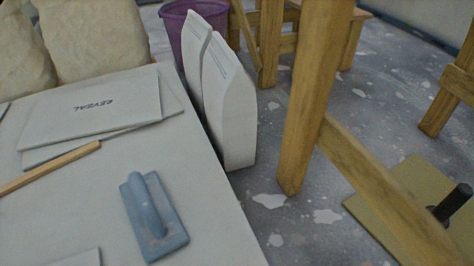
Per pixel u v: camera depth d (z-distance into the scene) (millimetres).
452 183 598
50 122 600
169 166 523
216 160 536
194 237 412
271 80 918
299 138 455
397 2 1453
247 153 623
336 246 505
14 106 707
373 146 712
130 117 606
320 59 335
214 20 855
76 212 444
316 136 459
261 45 823
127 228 423
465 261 241
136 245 401
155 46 1237
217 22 870
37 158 528
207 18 834
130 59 878
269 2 706
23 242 396
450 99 638
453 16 1144
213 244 403
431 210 530
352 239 515
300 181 561
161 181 495
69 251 390
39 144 548
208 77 533
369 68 1055
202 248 399
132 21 811
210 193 474
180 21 830
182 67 1002
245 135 574
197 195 471
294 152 490
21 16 690
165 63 862
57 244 398
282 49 885
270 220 551
